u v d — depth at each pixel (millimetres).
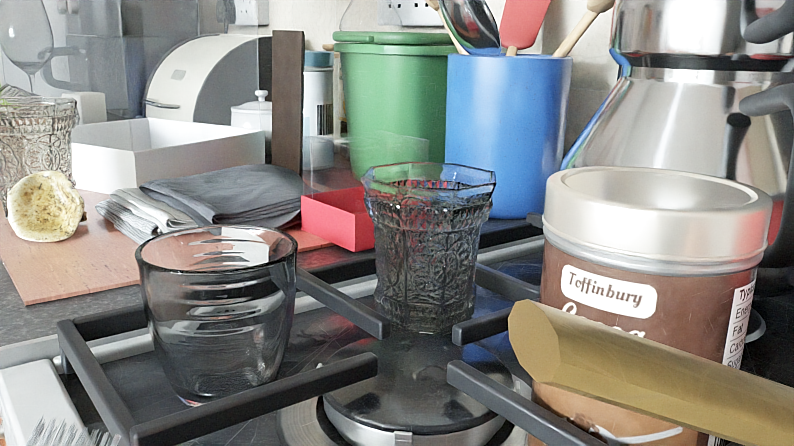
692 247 227
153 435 250
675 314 236
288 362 390
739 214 227
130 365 382
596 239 240
